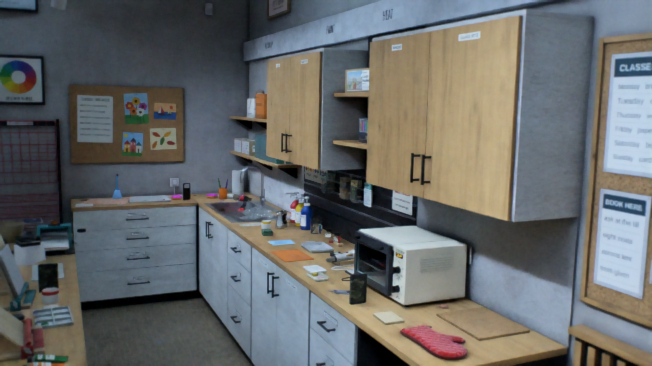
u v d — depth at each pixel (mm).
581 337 2130
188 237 5380
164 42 5603
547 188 2126
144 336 4599
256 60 5721
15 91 5131
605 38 2048
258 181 5745
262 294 3713
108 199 5421
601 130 2089
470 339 2323
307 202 4294
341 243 3812
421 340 2245
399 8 3205
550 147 2109
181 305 5322
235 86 5929
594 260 2134
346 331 2620
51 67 5239
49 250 3397
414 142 2611
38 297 2705
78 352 2124
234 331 4359
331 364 2776
